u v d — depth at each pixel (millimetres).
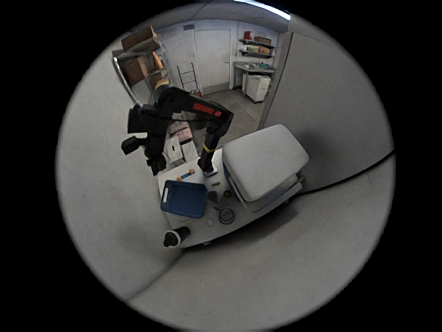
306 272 92
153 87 1228
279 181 333
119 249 153
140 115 140
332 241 118
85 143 125
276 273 150
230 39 1044
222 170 711
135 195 440
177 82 1793
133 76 402
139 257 222
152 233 421
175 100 173
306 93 342
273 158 367
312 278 63
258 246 366
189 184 605
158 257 333
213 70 1873
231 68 1945
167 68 512
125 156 445
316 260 106
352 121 167
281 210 707
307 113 413
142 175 590
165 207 550
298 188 652
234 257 350
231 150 379
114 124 348
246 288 133
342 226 127
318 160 472
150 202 563
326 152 395
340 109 205
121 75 274
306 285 55
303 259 143
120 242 181
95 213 128
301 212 444
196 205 614
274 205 614
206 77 2012
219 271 263
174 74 1549
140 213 415
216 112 307
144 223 405
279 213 668
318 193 497
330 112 270
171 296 102
